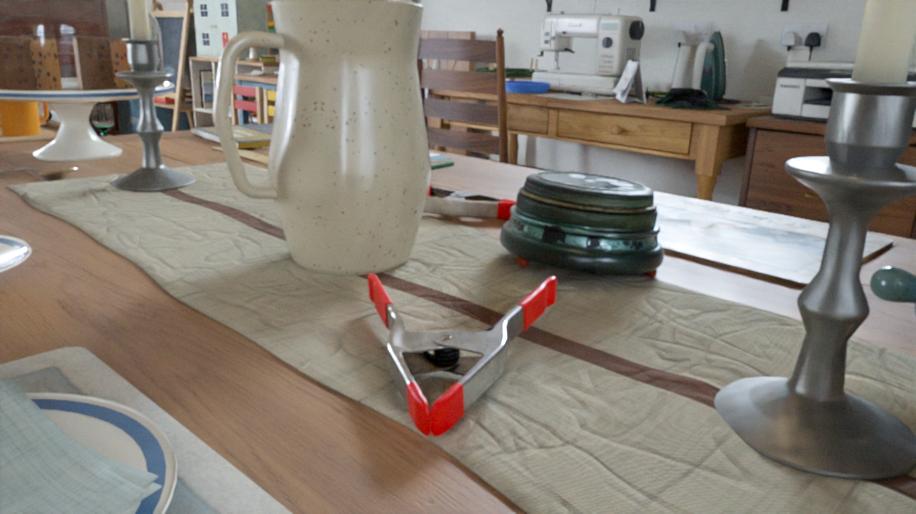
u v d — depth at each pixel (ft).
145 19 2.636
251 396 1.219
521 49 10.748
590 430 1.135
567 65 10.218
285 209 1.804
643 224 1.801
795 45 7.948
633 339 1.488
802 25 7.893
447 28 11.746
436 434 1.092
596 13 8.767
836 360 1.093
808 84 6.580
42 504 0.851
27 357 1.301
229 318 1.529
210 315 1.542
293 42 1.685
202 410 1.169
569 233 1.763
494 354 1.225
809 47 7.885
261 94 12.452
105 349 1.380
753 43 8.329
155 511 0.819
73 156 3.278
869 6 0.969
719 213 2.566
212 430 1.112
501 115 7.721
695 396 1.224
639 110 7.306
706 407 1.186
